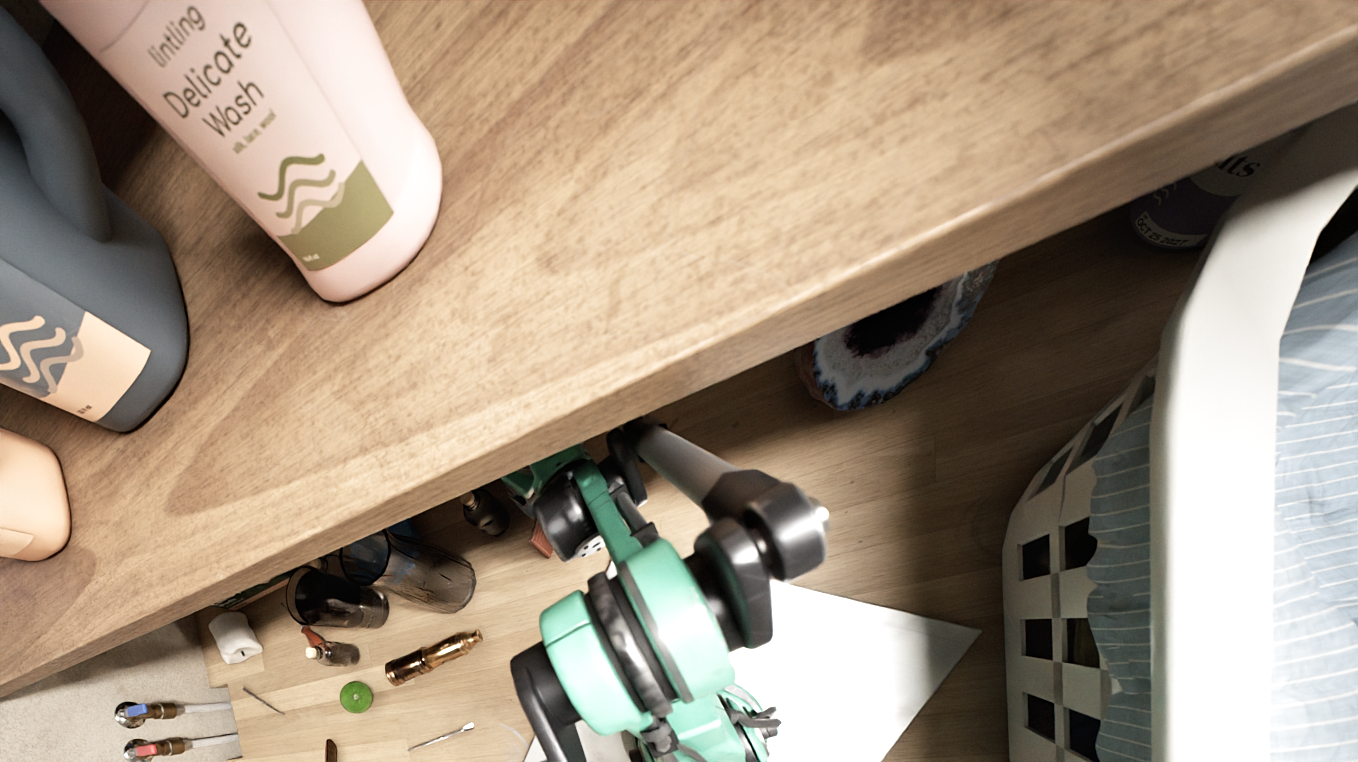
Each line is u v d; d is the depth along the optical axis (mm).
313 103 137
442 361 192
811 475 426
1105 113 105
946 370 374
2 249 191
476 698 640
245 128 140
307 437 233
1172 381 184
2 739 649
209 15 117
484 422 188
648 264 152
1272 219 167
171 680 871
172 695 871
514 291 173
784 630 448
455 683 653
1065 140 108
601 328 161
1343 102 103
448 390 193
